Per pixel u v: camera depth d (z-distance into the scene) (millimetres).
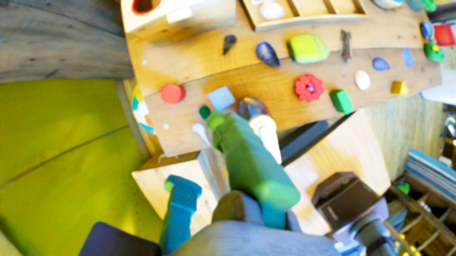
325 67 274
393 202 965
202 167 809
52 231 266
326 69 275
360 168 527
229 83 290
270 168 53
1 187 136
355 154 510
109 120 801
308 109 300
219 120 114
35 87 335
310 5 231
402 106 980
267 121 160
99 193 580
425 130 1033
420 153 944
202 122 312
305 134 819
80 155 545
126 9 150
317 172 531
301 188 551
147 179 774
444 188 557
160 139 324
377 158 514
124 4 147
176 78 288
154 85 292
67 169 453
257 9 240
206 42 268
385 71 265
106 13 258
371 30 238
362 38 247
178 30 218
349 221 355
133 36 261
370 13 223
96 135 675
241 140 72
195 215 836
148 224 823
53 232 268
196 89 294
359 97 287
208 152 1009
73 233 349
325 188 502
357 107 294
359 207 367
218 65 280
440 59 195
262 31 259
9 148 205
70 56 348
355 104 292
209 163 955
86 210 468
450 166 925
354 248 846
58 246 253
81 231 390
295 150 846
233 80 288
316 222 611
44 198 299
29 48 168
